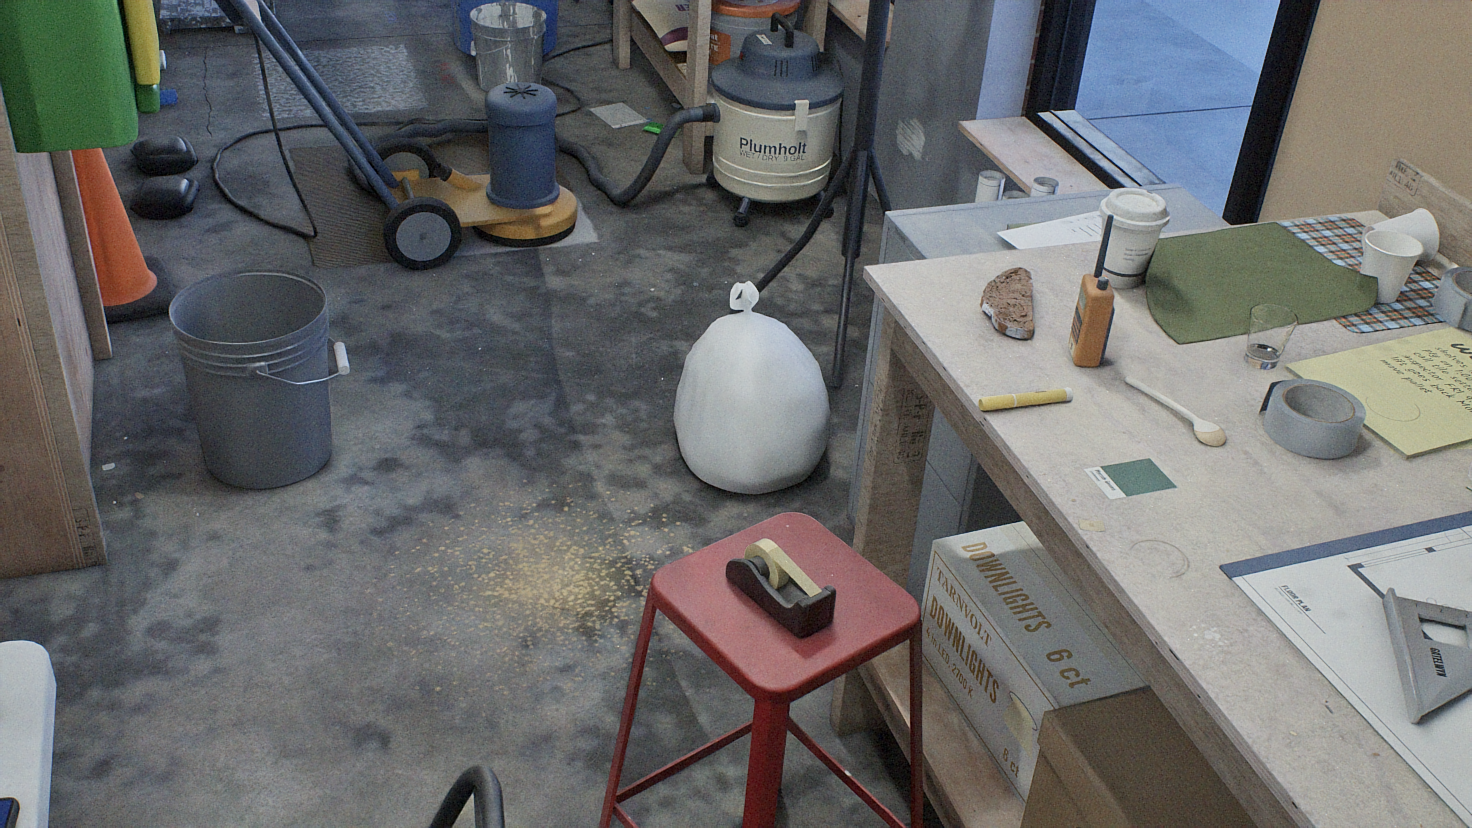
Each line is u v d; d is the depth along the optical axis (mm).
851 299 3900
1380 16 2632
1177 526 1674
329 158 4424
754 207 4313
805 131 4059
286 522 3016
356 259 3928
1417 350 2014
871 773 2548
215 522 3004
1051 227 2697
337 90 4848
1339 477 1770
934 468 2680
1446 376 1962
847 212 3566
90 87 2460
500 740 2564
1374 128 2680
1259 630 1536
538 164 3964
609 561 2972
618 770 2132
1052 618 2196
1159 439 1816
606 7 5644
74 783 2435
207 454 3102
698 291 3890
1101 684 2087
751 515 3120
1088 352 1928
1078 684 2085
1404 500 1739
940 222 2716
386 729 2570
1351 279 2174
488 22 4942
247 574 2880
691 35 4282
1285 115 2906
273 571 2891
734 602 1916
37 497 2757
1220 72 5436
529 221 3998
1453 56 2484
